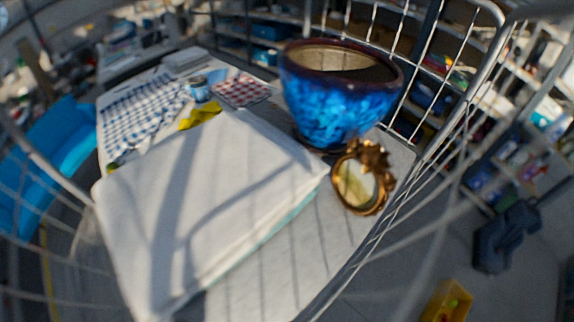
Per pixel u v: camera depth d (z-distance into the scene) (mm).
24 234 695
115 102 825
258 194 258
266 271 302
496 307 783
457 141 1305
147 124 697
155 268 190
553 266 763
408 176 429
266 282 290
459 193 1533
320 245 332
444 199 1497
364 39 1494
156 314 173
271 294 277
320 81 273
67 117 1267
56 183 1025
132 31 1894
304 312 259
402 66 1826
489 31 889
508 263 844
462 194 1524
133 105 792
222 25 2952
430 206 1458
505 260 891
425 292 82
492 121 1260
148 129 696
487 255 932
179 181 274
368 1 1206
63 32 2444
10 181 727
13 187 758
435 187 1584
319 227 353
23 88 2208
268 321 249
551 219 891
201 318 244
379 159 269
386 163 264
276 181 270
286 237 341
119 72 1198
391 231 1336
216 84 841
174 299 188
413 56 1239
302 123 383
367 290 1075
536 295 675
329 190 404
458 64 1318
